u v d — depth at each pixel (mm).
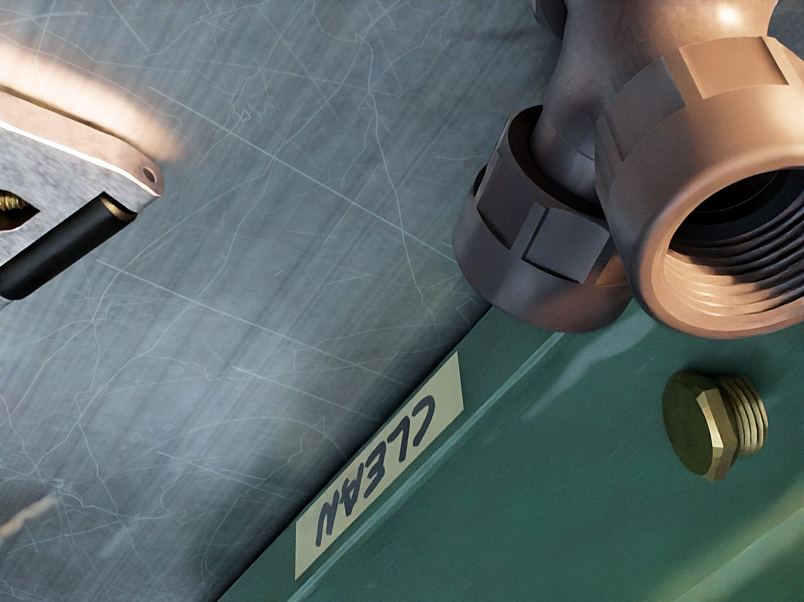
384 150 247
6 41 218
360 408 305
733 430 289
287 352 287
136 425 299
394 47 229
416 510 333
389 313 281
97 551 335
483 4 225
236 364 287
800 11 235
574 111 184
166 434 303
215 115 235
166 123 235
